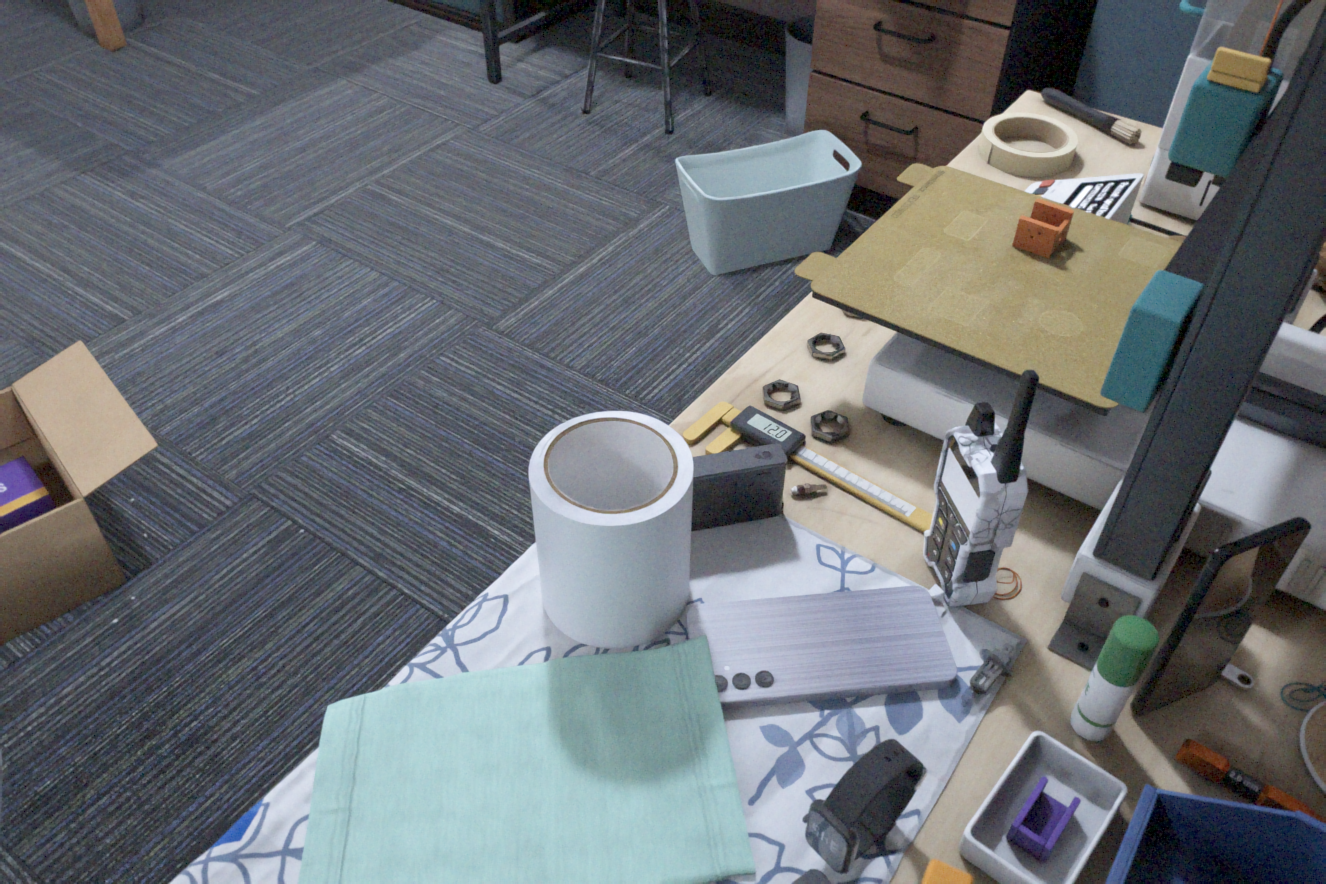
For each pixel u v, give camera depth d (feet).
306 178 8.866
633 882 1.963
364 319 7.507
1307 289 3.020
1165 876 1.991
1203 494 2.435
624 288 7.810
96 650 5.489
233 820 4.840
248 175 8.889
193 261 7.988
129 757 5.058
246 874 1.978
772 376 3.031
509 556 5.973
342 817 2.047
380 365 7.149
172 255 8.041
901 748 1.935
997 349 2.597
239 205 8.554
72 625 5.600
